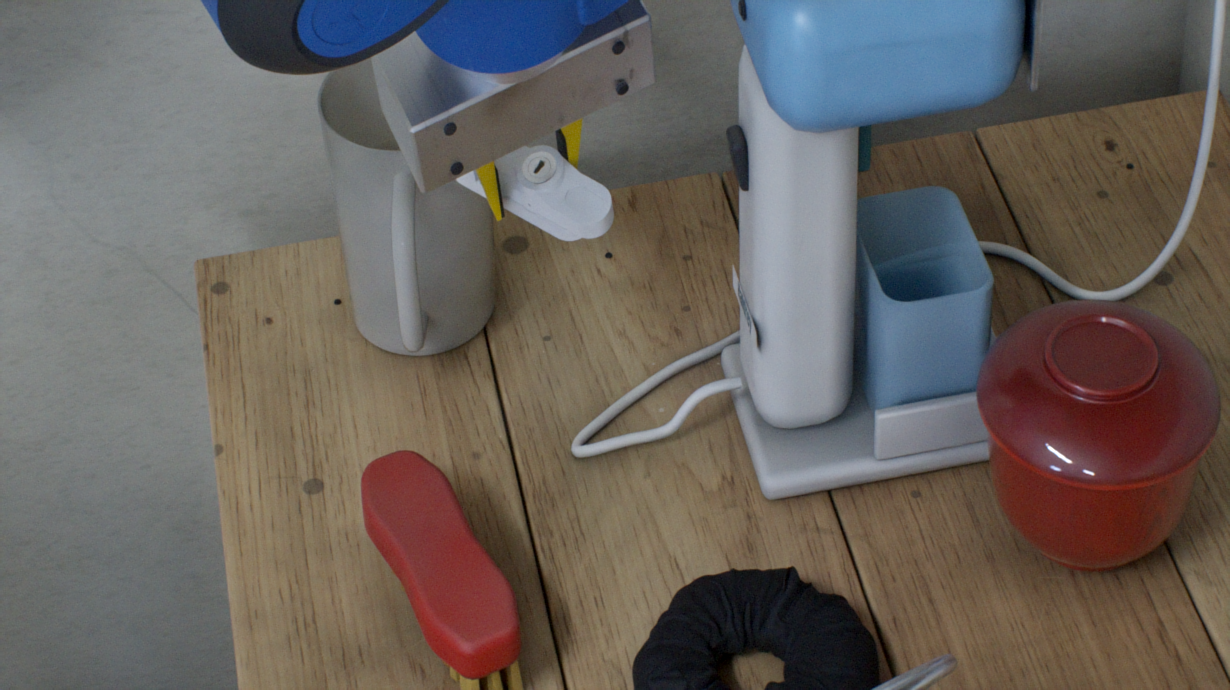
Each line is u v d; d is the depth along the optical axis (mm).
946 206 1488
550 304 1440
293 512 1333
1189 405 1233
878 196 1497
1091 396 1231
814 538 1306
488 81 1199
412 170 1225
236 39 1068
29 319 1605
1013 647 1250
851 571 1289
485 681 1239
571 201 1283
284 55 1070
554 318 1432
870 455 1325
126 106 1540
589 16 1169
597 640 1263
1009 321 1416
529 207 1292
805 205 1253
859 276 1381
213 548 1728
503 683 1246
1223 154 1511
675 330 1421
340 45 1076
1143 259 1448
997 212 1482
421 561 1243
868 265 1454
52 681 1762
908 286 1389
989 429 1248
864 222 1481
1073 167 1508
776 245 1265
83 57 1517
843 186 1254
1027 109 1668
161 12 1512
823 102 1189
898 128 1656
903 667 1243
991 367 1263
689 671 1216
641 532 1313
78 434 1658
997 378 1254
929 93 1198
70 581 1719
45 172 1553
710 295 1440
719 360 1402
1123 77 1670
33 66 1514
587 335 1421
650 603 1279
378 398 1392
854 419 1344
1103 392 1228
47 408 1643
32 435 1652
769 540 1306
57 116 1535
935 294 1395
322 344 1424
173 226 1590
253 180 1584
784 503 1324
